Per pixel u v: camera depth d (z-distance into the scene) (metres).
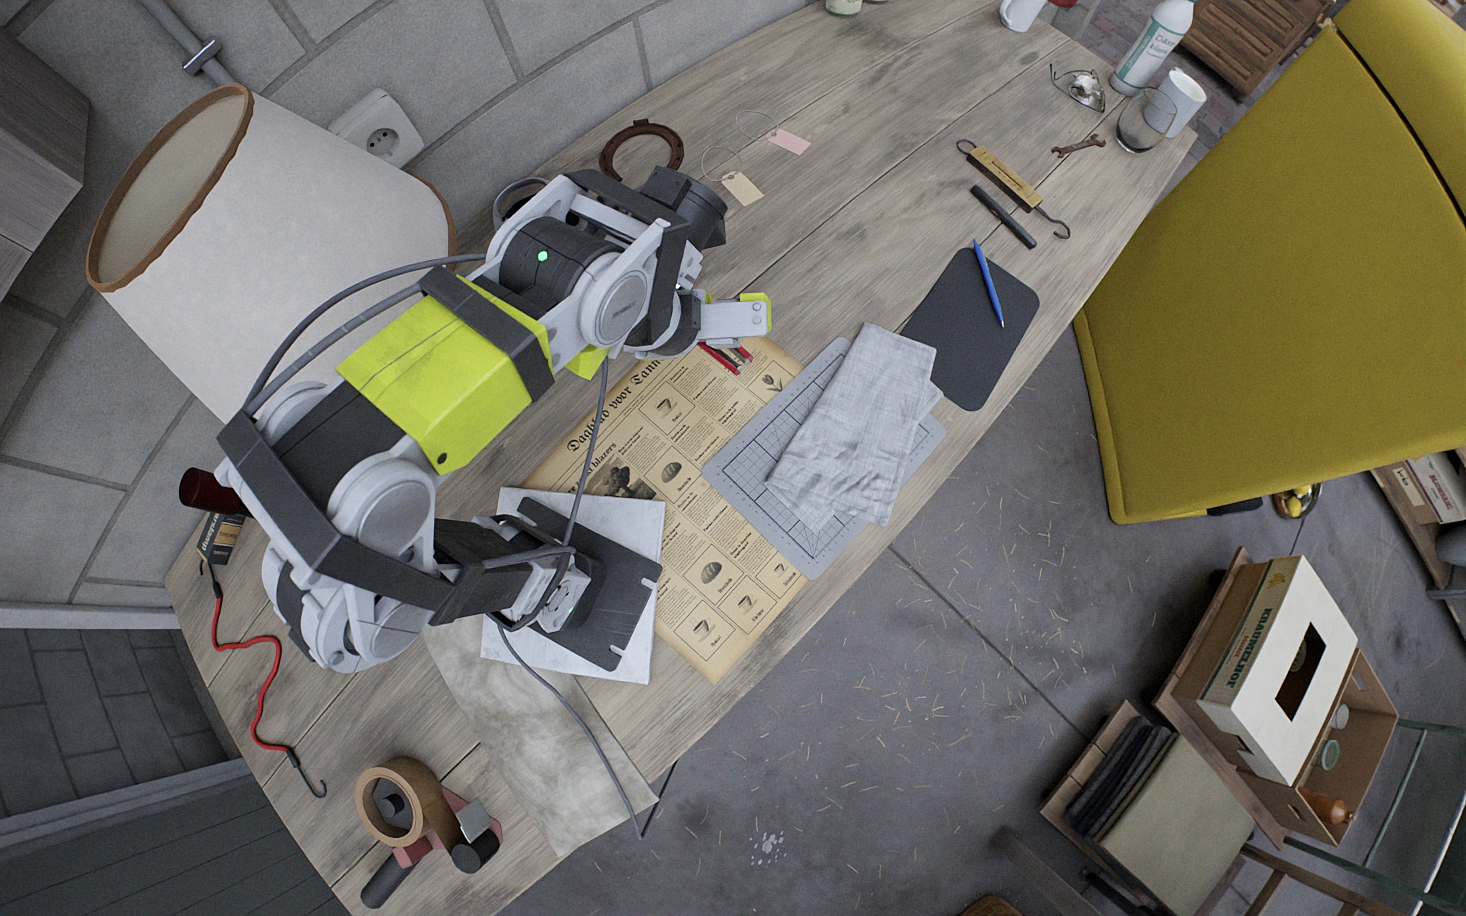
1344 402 0.620
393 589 0.193
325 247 0.253
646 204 0.260
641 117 0.714
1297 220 0.667
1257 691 0.890
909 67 0.745
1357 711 0.982
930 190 0.674
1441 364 0.418
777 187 0.674
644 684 0.527
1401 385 0.497
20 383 0.250
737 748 1.283
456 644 0.533
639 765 0.506
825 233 0.655
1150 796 0.909
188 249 0.182
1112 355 1.363
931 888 1.169
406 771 0.465
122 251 0.206
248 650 0.526
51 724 0.680
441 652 0.531
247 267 0.214
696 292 0.410
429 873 0.465
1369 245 0.519
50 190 0.140
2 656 0.631
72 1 0.136
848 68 0.741
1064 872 1.156
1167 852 0.865
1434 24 0.293
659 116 0.714
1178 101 0.643
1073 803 1.082
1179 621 1.328
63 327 0.273
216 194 0.182
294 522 0.148
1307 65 0.533
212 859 0.822
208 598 0.542
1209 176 0.877
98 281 0.172
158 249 0.168
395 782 0.447
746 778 1.263
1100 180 0.689
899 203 0.668
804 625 0.541
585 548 0.539
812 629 1.357
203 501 0.281
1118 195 0.682
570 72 0.604
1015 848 1.090
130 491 0.438
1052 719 1.278
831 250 0.648
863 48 0.757
